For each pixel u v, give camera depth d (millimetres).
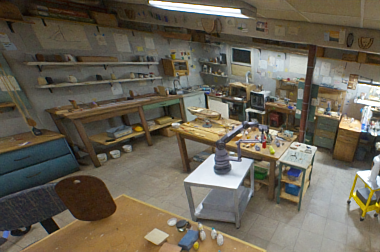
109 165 2880
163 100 3524
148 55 3588
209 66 4715
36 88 2410
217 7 1671
